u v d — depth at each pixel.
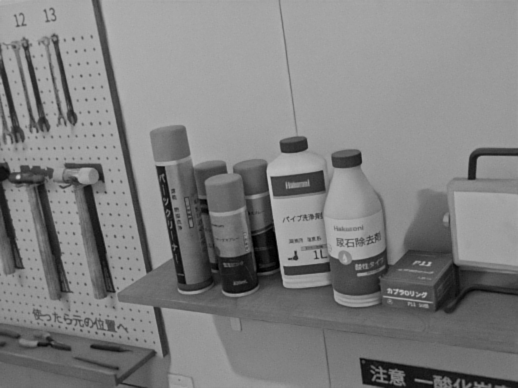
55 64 1.479
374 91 1.163
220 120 1.337
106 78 1.419
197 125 1.368
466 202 0.992
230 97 1.310
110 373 1.483
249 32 1.248
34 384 1.909
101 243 1.573
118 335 1.638
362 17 1.135
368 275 1.083
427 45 1.096
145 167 1.469
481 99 1.079
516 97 1.053
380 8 1.116
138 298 1.277
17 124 1.595
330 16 1.162
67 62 1.460
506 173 1.094
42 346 1.678
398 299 1.075
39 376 1.886
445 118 1.117
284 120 1.266
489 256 0.995
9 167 1.654
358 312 1.085
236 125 1.322
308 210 1.160
